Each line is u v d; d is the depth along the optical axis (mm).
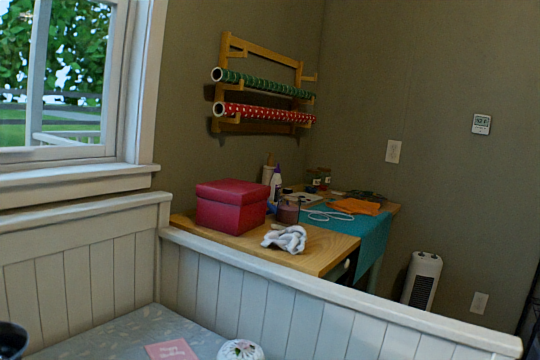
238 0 1297
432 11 1634
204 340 924
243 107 1306
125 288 1015
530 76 1442
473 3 1529
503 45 1486
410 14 1692
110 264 953
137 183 1067
